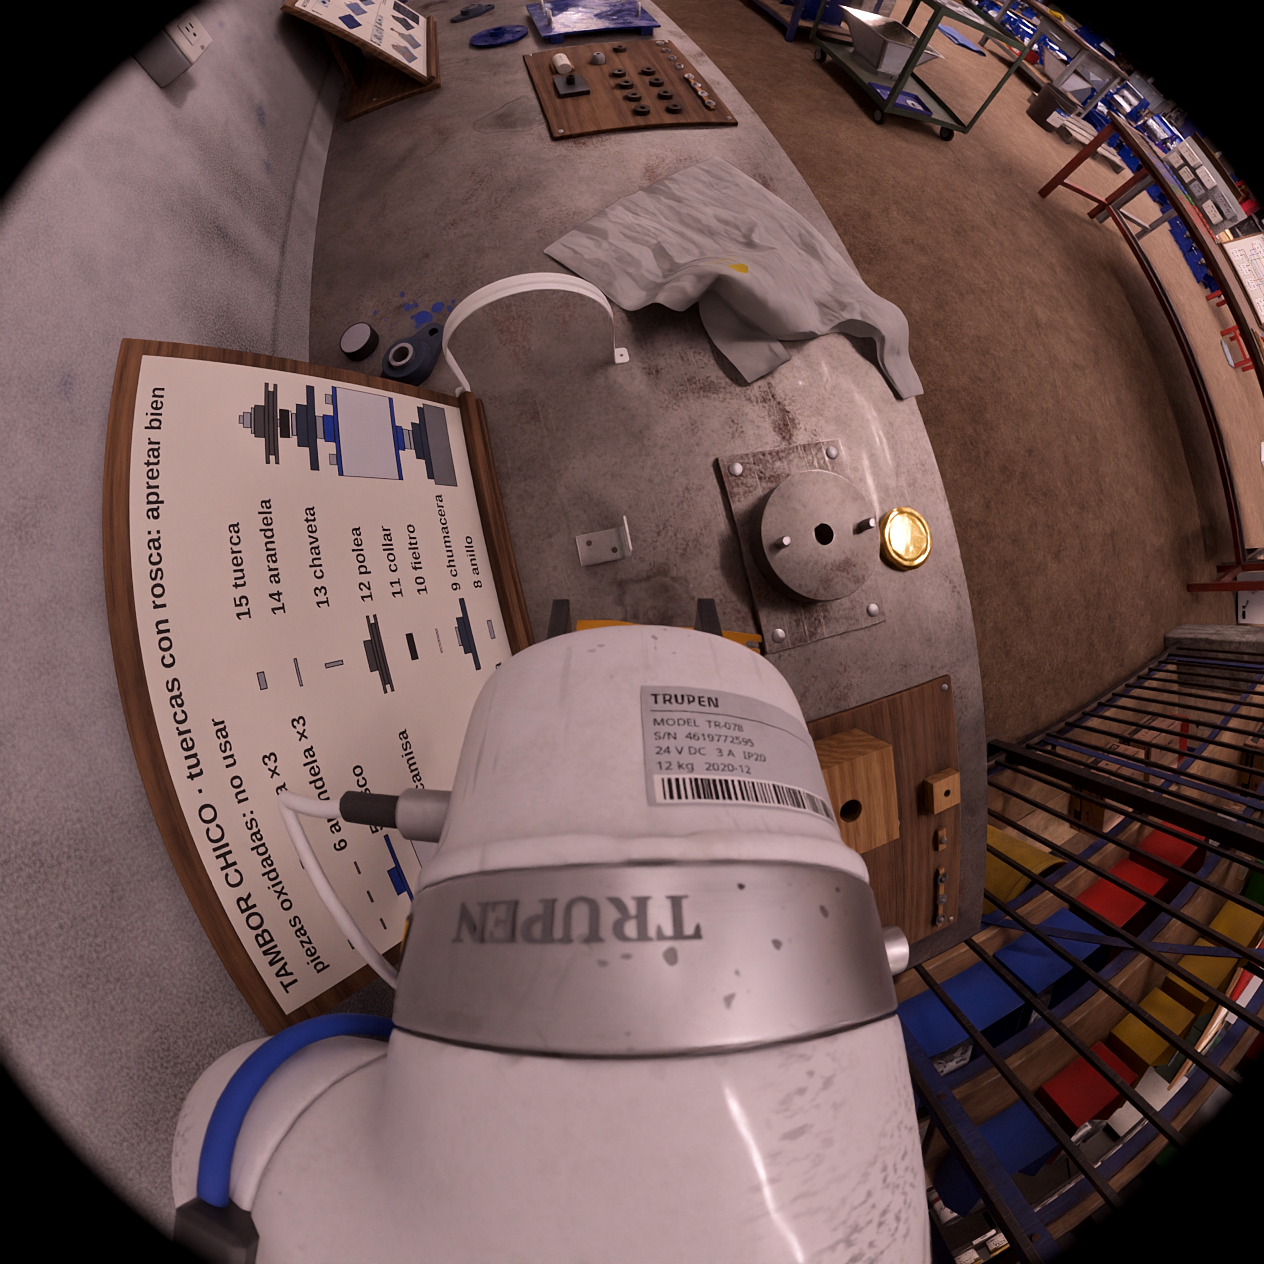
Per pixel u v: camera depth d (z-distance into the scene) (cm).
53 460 12.4
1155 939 35.0
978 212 120.2
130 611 16.4
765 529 41.1
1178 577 127.8
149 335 19.0
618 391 45.1
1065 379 123.6
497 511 44.2
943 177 119.3
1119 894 53.8
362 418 32.1
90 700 14.9
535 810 6.5
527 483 45.3
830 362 45.3
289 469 26.3
